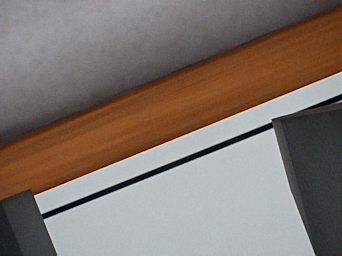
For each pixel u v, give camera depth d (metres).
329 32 0.323
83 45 0.359
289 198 0.318
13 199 0.100
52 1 0.363
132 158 0.328
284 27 0.327
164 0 0.356
